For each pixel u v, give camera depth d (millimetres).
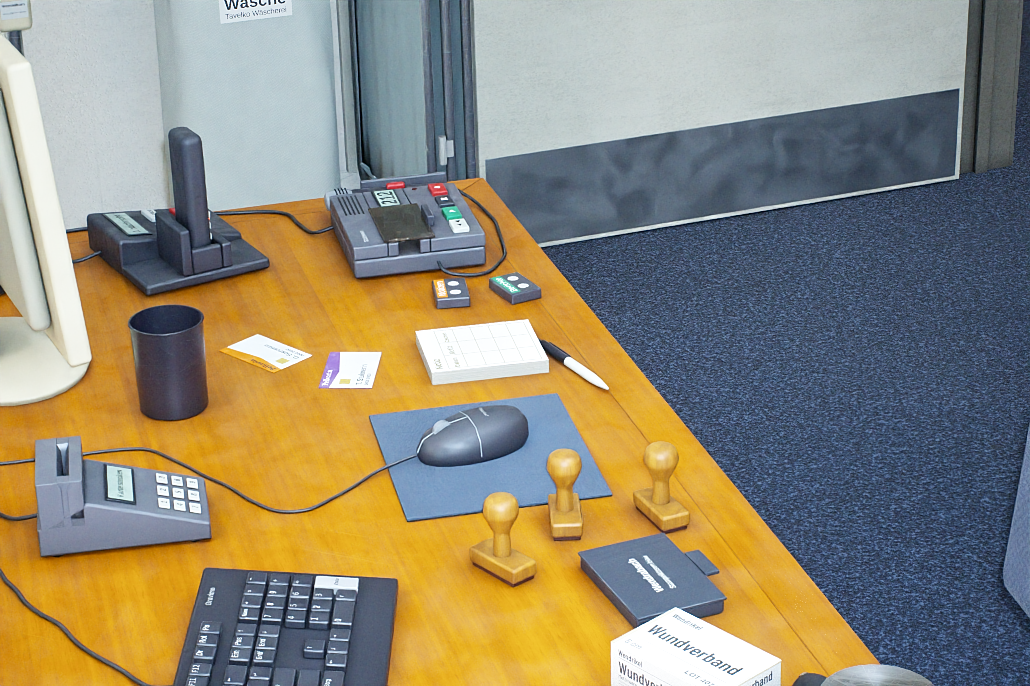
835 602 3383
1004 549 3509
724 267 4534
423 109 4092
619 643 1813
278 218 2793
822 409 3957
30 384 2352
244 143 4223
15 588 2003
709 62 4601
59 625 1947
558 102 4520
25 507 2145
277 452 2232
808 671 1858
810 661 1871
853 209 4795
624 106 4573
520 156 4535
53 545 2049
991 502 3643
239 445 2248
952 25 4763
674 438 2236
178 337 2263
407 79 4158
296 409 2317
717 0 4555
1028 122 5251
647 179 4653
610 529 2077
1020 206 4784
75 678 1878
